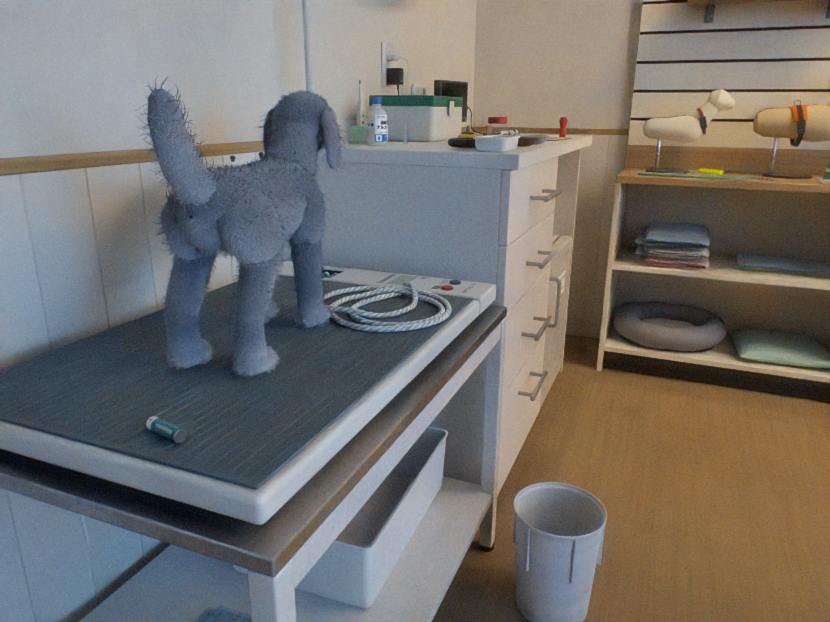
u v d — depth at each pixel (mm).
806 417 1997
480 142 1208
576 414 2004
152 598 1041
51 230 902
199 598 1042
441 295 1128
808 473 1687
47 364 812
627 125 2404
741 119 2250
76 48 905
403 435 796
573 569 1111
